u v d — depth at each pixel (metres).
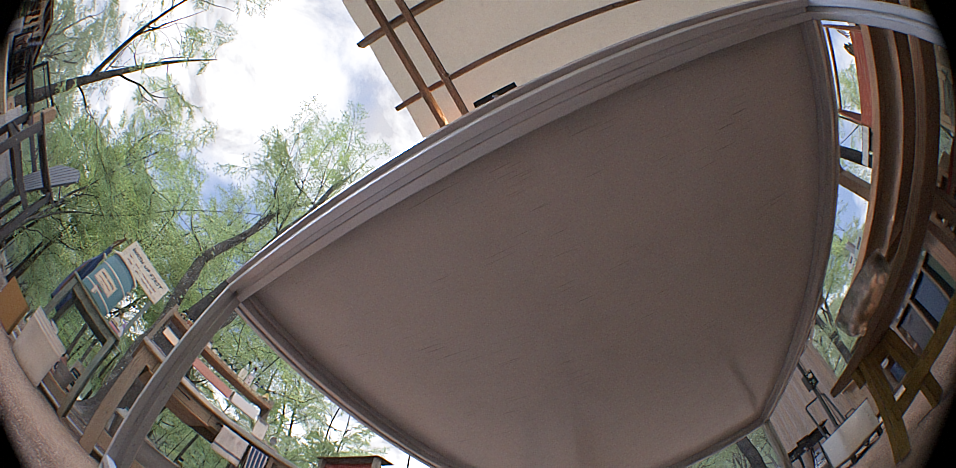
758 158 0.382
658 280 0.497
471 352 0.580
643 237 0.458
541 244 0.468
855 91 4.931
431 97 2.164
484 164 0.414
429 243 0.471
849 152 2.484
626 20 1.984
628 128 0.382
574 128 0.387
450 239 0.467
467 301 0.521
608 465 0.904
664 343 0.575
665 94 0.355
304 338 0.587
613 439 0.786
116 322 1.047
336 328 0.565
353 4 1.973
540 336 0.558
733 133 0.369
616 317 0.536
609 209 0.438
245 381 2.114
